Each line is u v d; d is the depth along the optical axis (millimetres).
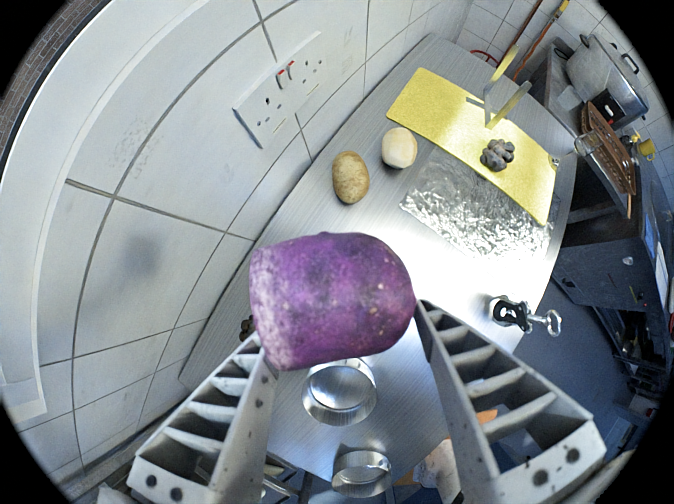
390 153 370
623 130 372
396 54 412
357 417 344
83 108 72
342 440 377
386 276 75
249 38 139
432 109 418
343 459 351
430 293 392
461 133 409
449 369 58
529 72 721
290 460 379
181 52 101
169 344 329
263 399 72
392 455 364
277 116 248
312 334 69
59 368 101
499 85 415
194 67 121
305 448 380
